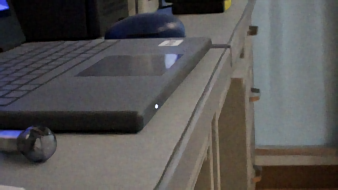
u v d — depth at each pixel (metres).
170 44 0.711
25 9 0.876
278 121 2.270
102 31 0.880
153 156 0.391
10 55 0.699
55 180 0.358
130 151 0.403
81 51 0.694
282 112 2.260
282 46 2.205
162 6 1.286
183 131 0.445
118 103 0.458
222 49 0.764
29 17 0.878
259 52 2.224
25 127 0.452
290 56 2.209
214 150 0.854
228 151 1.544
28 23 0.880
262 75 2.241
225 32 0.906
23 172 0.374
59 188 0.346
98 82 0.534
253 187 1.864
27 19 0.879
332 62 2.188
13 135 0.396
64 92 0.503
